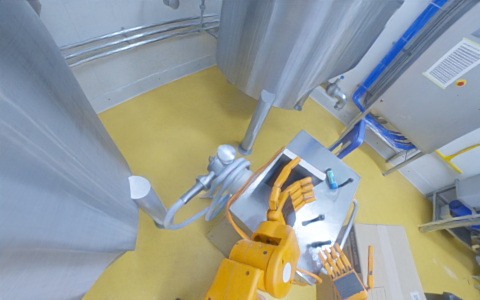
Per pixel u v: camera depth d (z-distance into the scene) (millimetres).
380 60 1745
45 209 233
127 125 1626
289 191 421
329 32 829
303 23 817
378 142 2236
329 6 728
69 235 288
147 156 1510
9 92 183
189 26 1643
